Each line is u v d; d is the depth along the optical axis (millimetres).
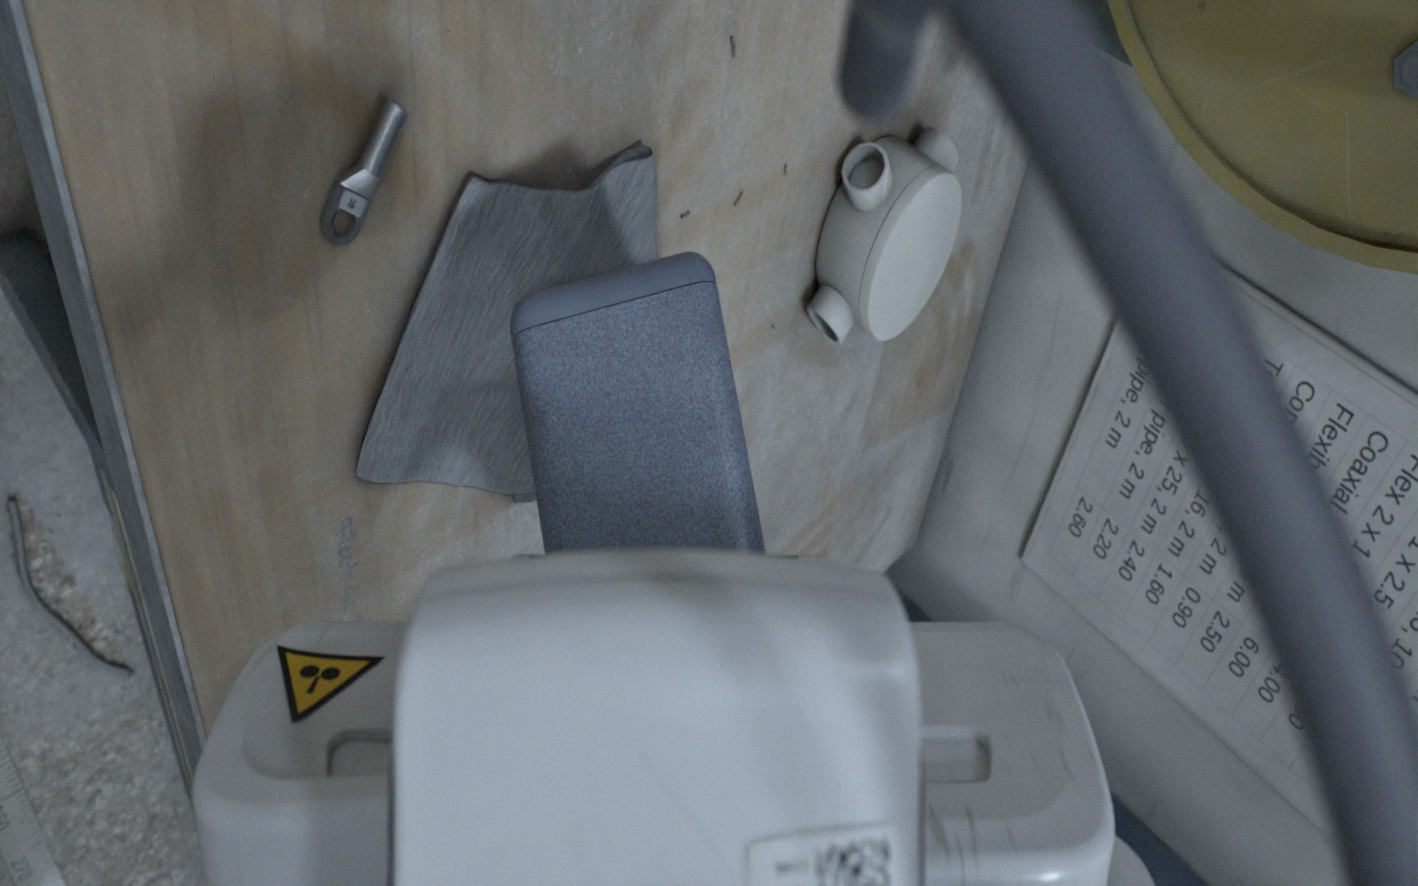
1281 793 688
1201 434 57
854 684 115
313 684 224
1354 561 56
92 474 1214
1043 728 218
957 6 59
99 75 241
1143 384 671
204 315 289
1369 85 340
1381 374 563
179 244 274
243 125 273
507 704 113
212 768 192
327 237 305
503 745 114
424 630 116
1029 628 813
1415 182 339
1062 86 56
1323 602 56
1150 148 56
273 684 221
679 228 434
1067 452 732
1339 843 60
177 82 255
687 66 392
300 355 320
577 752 114
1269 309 597
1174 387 57
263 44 267
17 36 228
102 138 248
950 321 705
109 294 266
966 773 210
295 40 273
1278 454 55
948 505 837
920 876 121
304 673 227
